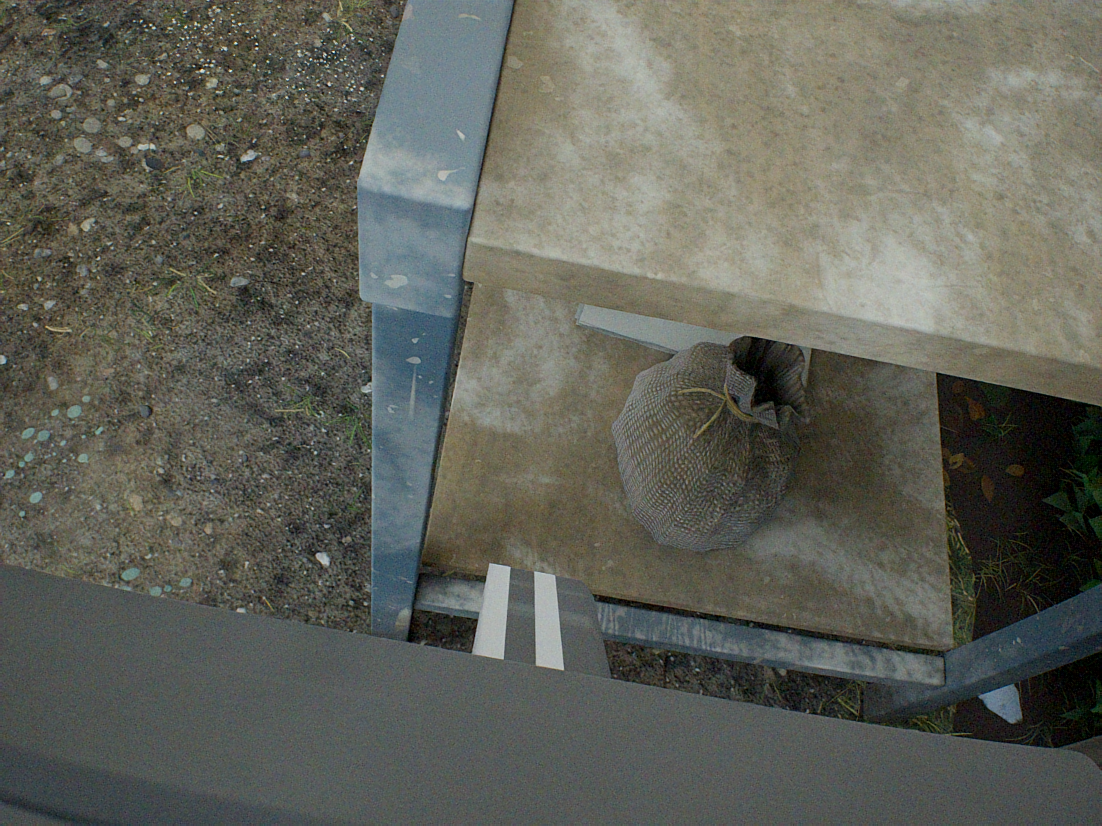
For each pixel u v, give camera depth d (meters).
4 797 0.050
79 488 1.094
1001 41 0.451
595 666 0.105
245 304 1.233
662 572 0.949
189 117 1.346
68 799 0.051
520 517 0.949
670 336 1.061
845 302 0.364
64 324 1.179
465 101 0.352
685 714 0.072
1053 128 0.429
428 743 0.062
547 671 0.074
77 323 1.182
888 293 0.369
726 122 0.394
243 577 1.083
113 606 0.070
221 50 1.409
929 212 0.392
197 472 1.127
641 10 0.415
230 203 1.296
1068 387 0.388
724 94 0.401
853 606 0.967
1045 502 1.306
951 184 0.401
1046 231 0.399
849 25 0.434
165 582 1.066
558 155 0.372
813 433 1.048
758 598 0.954
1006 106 0.430
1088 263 0.396
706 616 1.155
